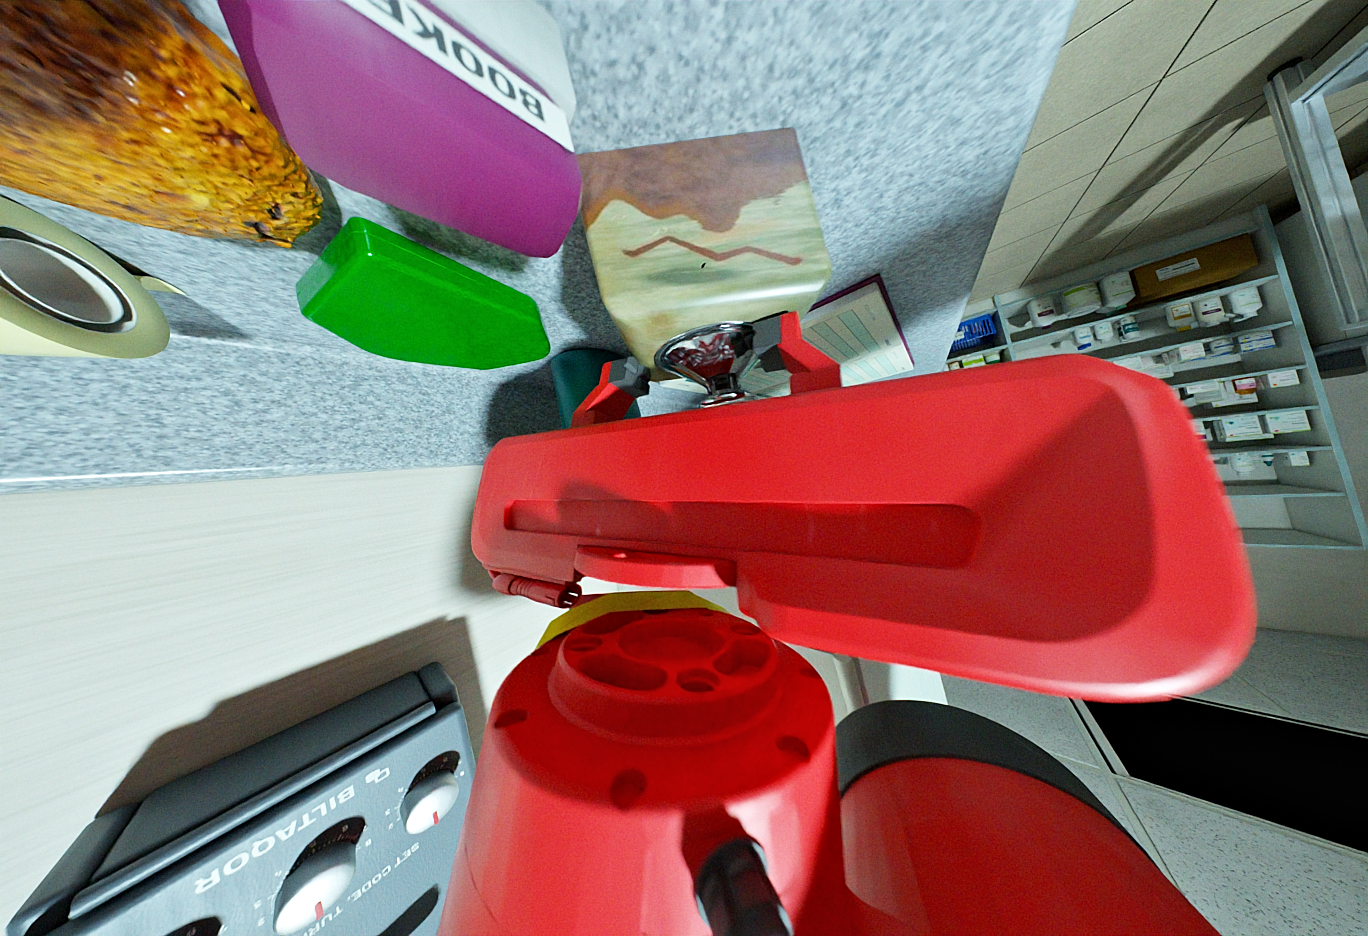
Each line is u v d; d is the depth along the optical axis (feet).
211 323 0.466
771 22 0.227
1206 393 4.793
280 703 0.511
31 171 0.201
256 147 0.222
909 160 0.356
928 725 0.379
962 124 0.323
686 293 0.297
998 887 0.217
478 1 0.167
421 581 0.677
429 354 0.555
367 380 0.627
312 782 0.412
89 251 0.314
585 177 0.297
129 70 0.173
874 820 0.296
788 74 0.260
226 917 0.343
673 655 0.289
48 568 0.401
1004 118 0.323
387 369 0.655
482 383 0.798
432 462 0.687
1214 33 2.103
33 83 0.165
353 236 0.323
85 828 0.376
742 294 0.302
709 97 0.268
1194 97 2.530
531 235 0.212
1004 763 0.326
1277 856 2.560
